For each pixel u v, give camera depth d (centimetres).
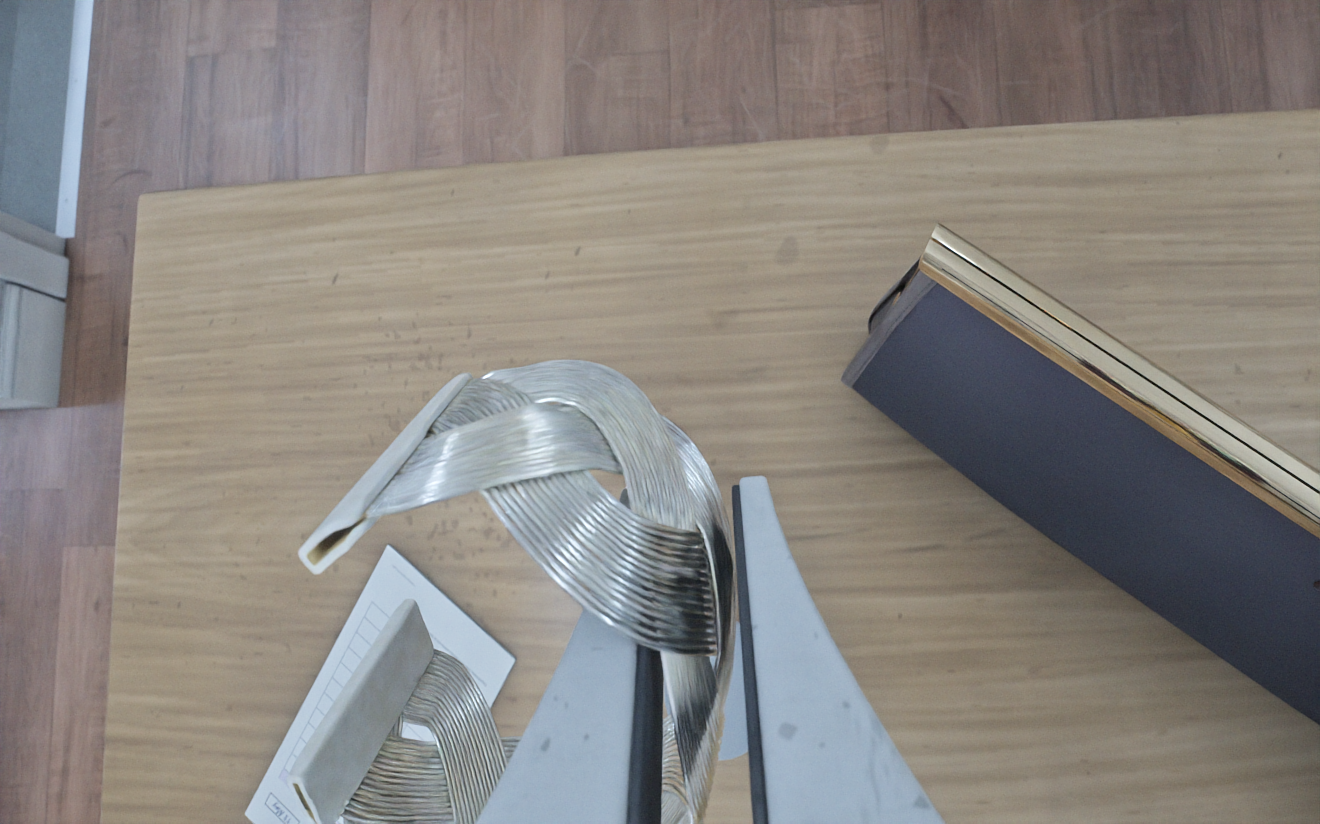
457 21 141.4
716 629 9.7
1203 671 32.8
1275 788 32.1
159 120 145.5
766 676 7.8
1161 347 34.4
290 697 36.6
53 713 134.8
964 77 130.9
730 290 36.6
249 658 37.1
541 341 37.3
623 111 136.2
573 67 138.1
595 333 37.1
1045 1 130.9
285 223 39.3
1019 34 130.7
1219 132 35.2
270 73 144.1
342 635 36.4
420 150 139.3
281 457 38.0
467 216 38.4
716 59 135.6
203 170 143.3
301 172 141.2
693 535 9.6
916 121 130.9
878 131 131.3
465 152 138.4
